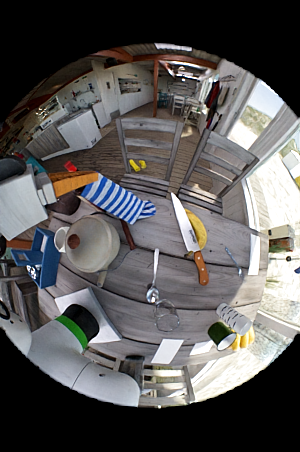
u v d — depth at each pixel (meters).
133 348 0.164
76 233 0.151
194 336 0.178
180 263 0.253
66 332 0.084
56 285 0.219
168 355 0.150
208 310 0.208
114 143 1.561
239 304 0.200
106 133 1.762
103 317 0.188
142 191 0.671
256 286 0.212
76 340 0.084
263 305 0.444
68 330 0.093
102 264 0.169
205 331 0.181
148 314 0.211
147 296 0.222
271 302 0.380
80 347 0.077
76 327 0.117
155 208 0.296
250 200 0.515
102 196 0.159
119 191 0.179
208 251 0.261
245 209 0.519
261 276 0.221
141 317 0.208
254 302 0.190
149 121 0.312
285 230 0.363
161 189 0.666
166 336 0.185
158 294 0.222
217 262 0.251
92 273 0.242
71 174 0.088
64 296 0.196
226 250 0.258
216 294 0.222
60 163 1.505
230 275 0.236
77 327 0.119
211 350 0.140
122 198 0.195
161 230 0.279
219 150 1.024
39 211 0.053
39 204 0.051
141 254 0.261
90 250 0.149
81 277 0.238
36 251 0.200
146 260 0.256
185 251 0.263
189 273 0.245
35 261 0.152
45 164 1.623
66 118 0.830
